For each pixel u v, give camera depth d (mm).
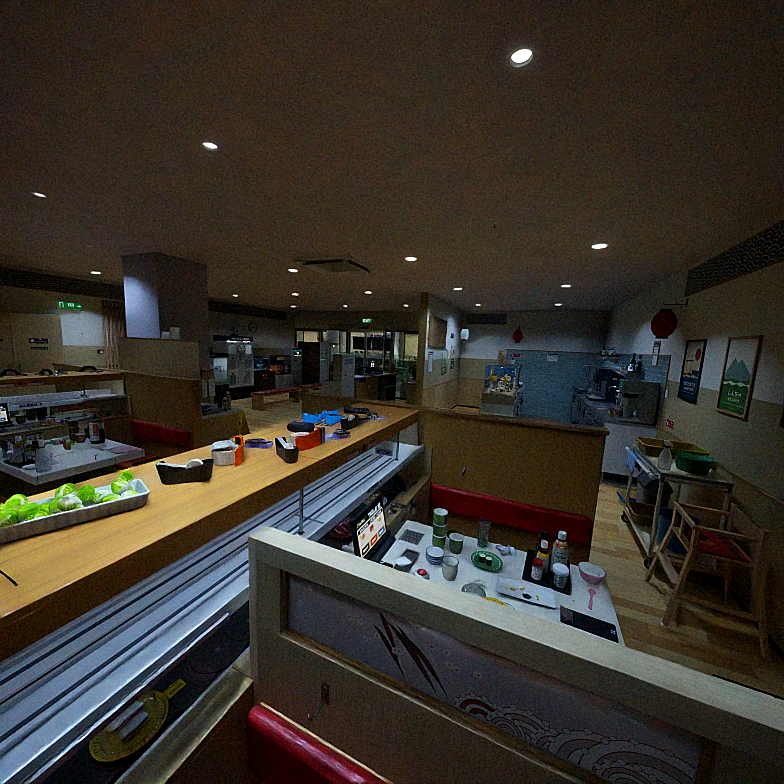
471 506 2263
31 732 594
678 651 1995
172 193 2529
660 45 1152
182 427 3518
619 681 539
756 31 1089
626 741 569
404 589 698
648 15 1053
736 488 2548
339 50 1228
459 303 8054
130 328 4723
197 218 3041
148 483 1024
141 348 3820
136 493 879
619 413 4845
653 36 1121
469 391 9854
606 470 4606
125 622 815
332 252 3989
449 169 2015
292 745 811
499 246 3473
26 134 1845
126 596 904
